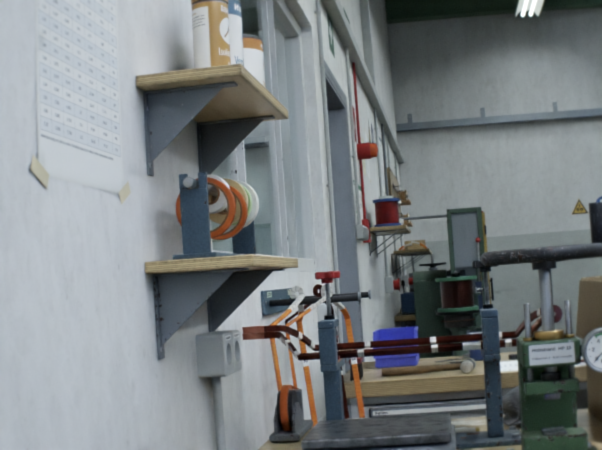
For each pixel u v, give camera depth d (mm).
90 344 1166
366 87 5946
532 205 9928
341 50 4738
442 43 10151
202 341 1655
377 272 5991
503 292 9927
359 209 4796
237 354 1765
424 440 1431
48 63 1091
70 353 1099
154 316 1436
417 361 3269
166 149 1568
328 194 3743
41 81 1068
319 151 3587
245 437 1979
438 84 10136
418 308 6528
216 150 1777
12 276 962
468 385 2826
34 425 980
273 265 1541
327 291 1768
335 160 4667
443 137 10100
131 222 1363
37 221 1037
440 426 1490
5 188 961
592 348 1356
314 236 3566
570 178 9883
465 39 10117
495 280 9945
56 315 1069
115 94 1326
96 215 1224
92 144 1224
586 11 9941
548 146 9934
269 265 1506
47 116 1080
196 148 1764
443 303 5540
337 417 1726
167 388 1469
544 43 9992
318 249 3569
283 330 1910
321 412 3110
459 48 10122
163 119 1462
